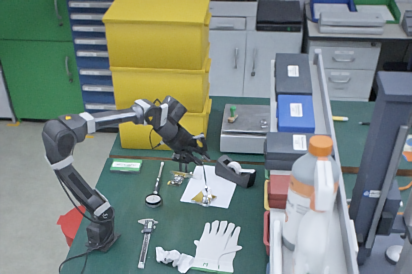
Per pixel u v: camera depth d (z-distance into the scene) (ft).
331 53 10.225
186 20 5.625
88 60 10.957
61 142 4.401
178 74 6.040
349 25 9.932
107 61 10.928
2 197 10.499
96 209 5.045
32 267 9.028
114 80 6.176
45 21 10.842
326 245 2.895
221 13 10.282
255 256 5.298
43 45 11.203
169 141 5.156
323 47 10.162
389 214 4.584
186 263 5.195
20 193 10.590
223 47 10.659
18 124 12.615
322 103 4.852
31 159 11.495
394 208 4.599
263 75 10.976
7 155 11.625
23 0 10.595
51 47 11.215
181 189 6.143
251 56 10.726
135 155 6.687
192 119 6.420
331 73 10.497
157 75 6.076
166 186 6.191
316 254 2.902
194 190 6.121
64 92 11.917
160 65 5.994
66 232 7.903
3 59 11.522
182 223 5.691
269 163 4.033
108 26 5.758
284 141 4.065
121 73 6.106
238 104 6.948
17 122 12.686
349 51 10.160
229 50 10.689
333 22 9.914
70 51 11.231
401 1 11.213
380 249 5.253
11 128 12.485
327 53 10.233
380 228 4.647
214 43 10.623
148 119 4.842
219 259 5.262
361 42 10.021
